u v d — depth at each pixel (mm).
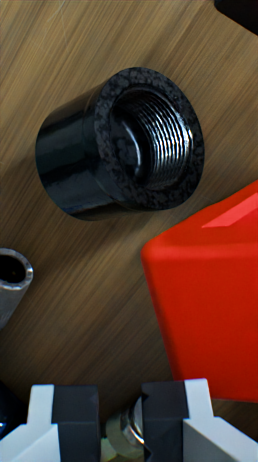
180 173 363
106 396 451
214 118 370
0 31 435
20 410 490
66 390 196
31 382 486
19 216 458
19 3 423
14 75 436
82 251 436
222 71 362
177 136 373
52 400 192
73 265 442
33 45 424
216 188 377
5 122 448
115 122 383
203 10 361
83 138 343
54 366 470
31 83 430
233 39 355
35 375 482
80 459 187
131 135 386
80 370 458
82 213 366
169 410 187
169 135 377
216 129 371
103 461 430
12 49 433
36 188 445
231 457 169
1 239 472
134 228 411
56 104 423
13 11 427
